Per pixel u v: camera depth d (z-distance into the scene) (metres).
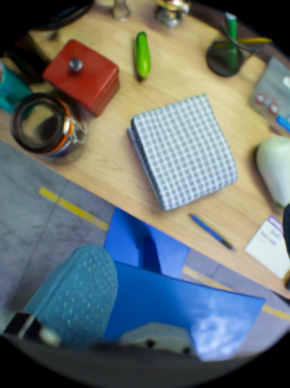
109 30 0.327
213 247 0.370
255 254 0.371
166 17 0.313
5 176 1.224
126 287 0.428
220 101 0.343
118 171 0.354
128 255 1.269
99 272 0.090
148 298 0.432
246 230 0.368
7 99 0.278
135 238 1.258
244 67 0.336
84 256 0.084
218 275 1.303
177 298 0.432
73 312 0.067
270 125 0.347
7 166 1.218
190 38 0.330
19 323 0.051
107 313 0.086
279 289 0.383
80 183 0.356
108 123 0.346
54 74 0.272
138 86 0.339
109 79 0.275
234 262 0.374
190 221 0.365
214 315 0.438
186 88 0.340
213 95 0.341
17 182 1.229
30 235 1.266
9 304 1.323
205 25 0.326
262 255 0.371
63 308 0.064
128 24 0.326
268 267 0.374
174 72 0.337
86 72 0.273
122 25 0.326
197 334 0.444
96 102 0.286
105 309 0.087
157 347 0.397
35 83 0.336
